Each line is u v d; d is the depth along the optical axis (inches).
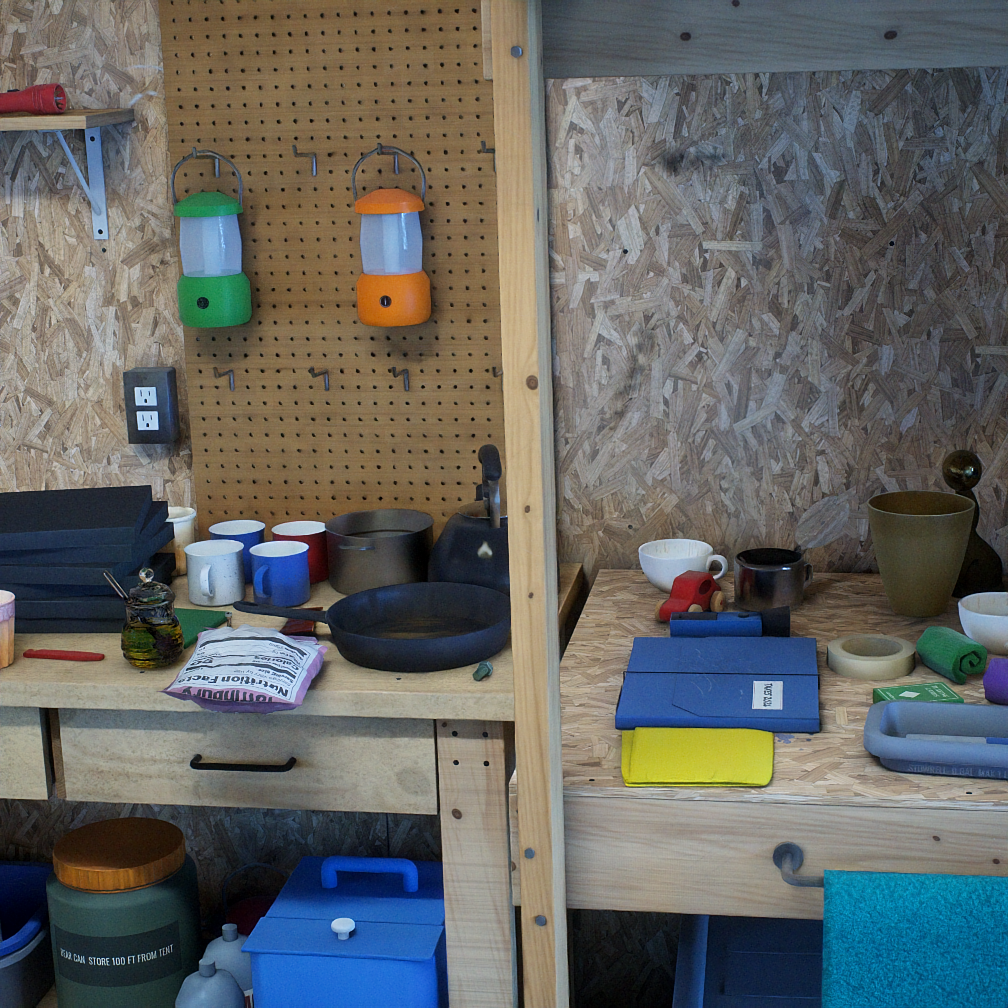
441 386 116.81
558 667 83.72
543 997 84.49
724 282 113.32
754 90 110.25
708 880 85.58
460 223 114.08
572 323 115.45
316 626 107.72
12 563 107.66
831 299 112.54
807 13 75.52
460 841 99.72
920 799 82.97
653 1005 126.04
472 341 115.78
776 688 94.37
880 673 97.37
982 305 111.19
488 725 97.81
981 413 112.77
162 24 114.01
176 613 109.75
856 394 113.70
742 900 85.55
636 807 85.26
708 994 101.94
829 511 111.09
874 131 109.73
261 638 97.81
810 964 104.74
